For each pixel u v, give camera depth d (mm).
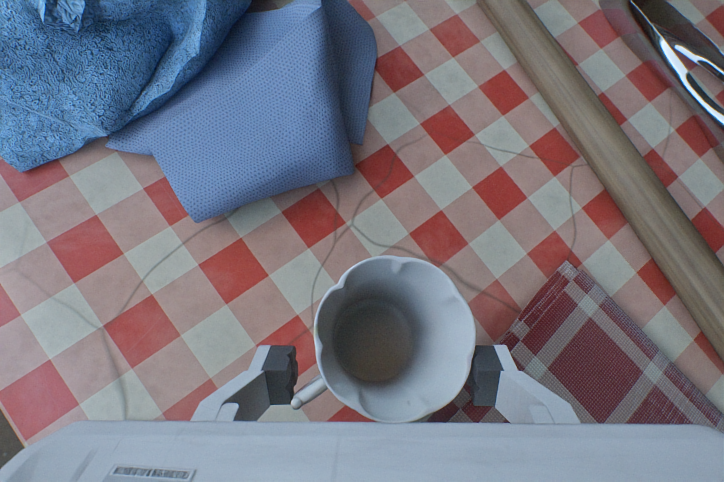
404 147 233
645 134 263
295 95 194
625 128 262
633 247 241
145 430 114
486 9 257
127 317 189
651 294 235
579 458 101
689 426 110
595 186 247
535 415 123
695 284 218
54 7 170
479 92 251
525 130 249
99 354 183
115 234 197
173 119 198
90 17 176
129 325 188
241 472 101
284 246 208
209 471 101
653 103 271
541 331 210
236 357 192
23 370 177
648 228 227
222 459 104
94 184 201
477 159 239
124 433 113
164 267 197
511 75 258
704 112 257
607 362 212
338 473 100
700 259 216
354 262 212
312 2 212
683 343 230
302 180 203
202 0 187
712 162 266
